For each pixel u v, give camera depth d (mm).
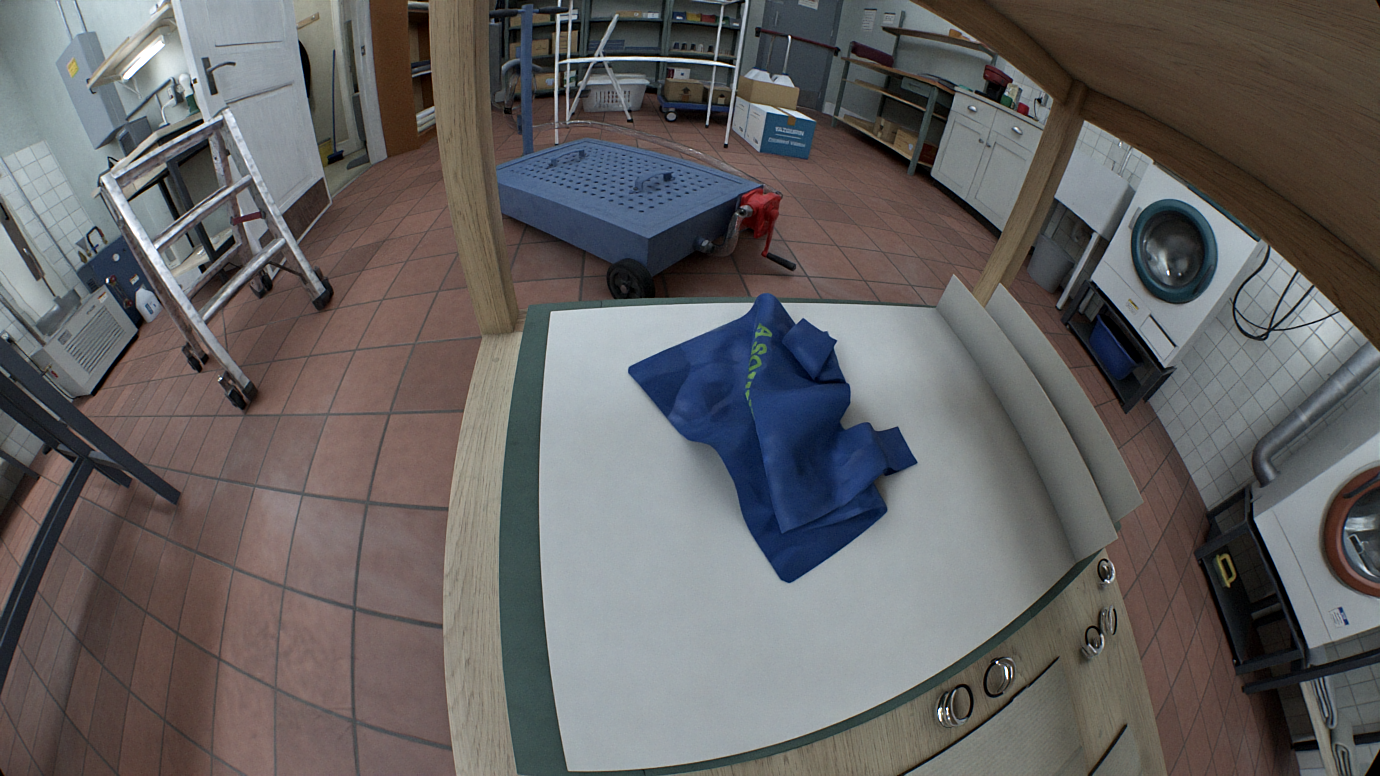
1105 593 290
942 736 217
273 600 328
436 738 291
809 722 192
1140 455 749
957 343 500
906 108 2795
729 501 318
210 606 239
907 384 429
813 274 1118
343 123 2231
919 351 474
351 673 312
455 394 714
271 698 203
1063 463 308
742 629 246
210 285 945
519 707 185
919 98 2564
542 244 1103
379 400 675
